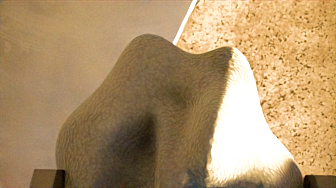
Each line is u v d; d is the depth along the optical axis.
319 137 1.304
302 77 1.274
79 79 0.362
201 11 1.243
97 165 0.206
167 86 0.213
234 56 0.215
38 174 0.208
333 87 1.278
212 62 0.213
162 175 0.193
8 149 0.373
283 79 1.275
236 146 0.196
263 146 0.208
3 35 0.356
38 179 0.206
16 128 0.370
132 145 0.211
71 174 0.209
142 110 0.208
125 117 0.206
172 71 0.214
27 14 0.353
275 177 0.202
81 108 0.217
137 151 0.212
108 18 0.353
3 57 0.359
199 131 0.193
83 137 0.210
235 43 1.258
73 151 0.212
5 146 0.372
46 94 0.364
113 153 0.208
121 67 0.216
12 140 0.372
